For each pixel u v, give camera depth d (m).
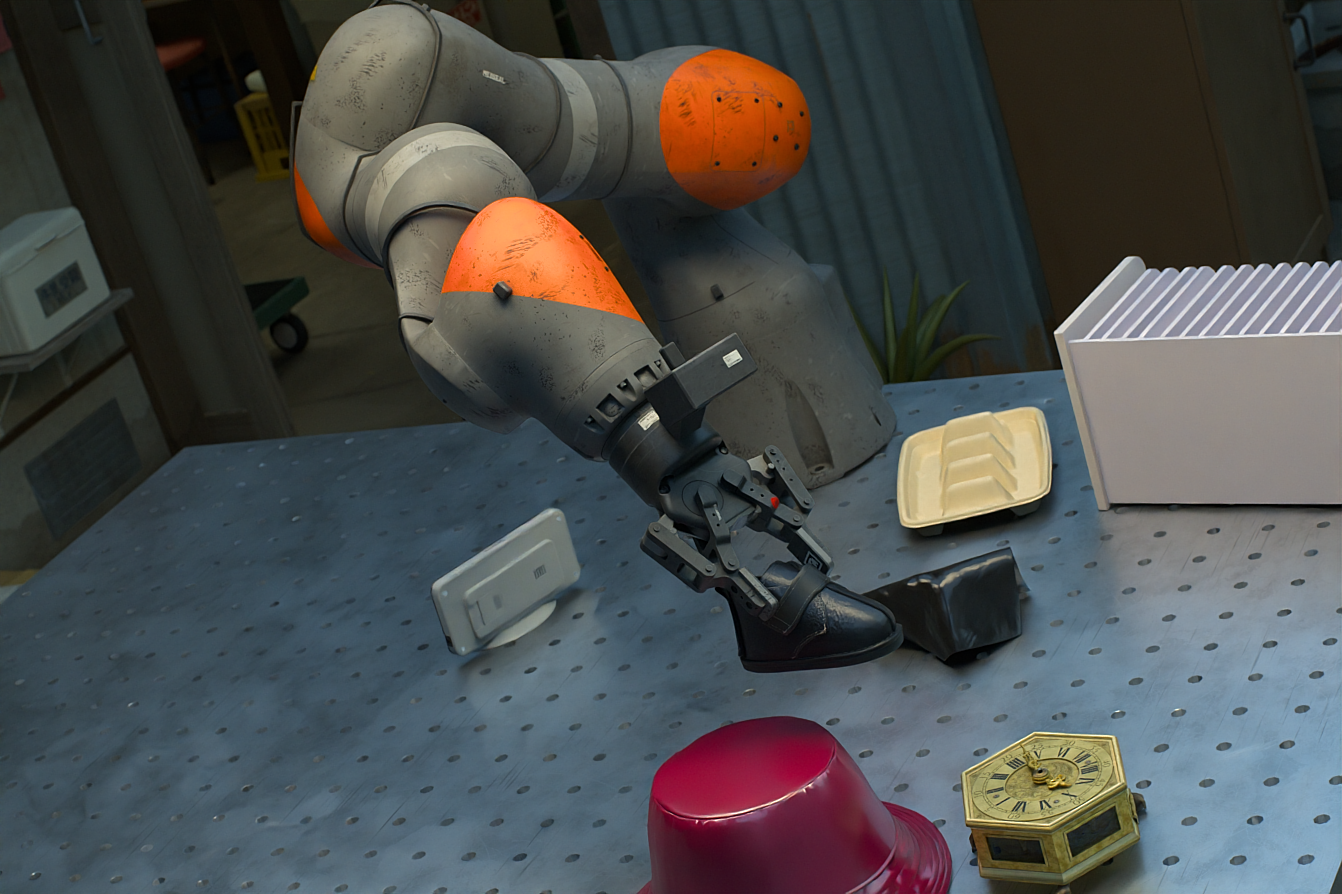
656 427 1.926
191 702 2.624
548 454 2.951
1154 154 4.195
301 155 2.288
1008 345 4.301
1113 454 2.392
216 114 7.661
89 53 5.073
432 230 2.070
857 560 2.480
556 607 2.579
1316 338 2.217
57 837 2.433
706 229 2.660
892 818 1.960
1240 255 4.215
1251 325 2.276
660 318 2.677
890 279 4.345
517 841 2.184
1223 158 4.147
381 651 2.604
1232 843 1.876
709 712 2.293
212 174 7.720
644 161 2.476
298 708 2.540
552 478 2.883
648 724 2.305
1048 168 4.292
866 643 1.894
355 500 2.996
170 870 2.311
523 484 2.892
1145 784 1.990
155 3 7.484
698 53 2.553
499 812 2.238
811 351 2.653
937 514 2.516
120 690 2.702
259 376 5.265
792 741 1.938
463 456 3.022
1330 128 4.852
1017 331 4.307
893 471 2.639
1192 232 4.232
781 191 4.371
